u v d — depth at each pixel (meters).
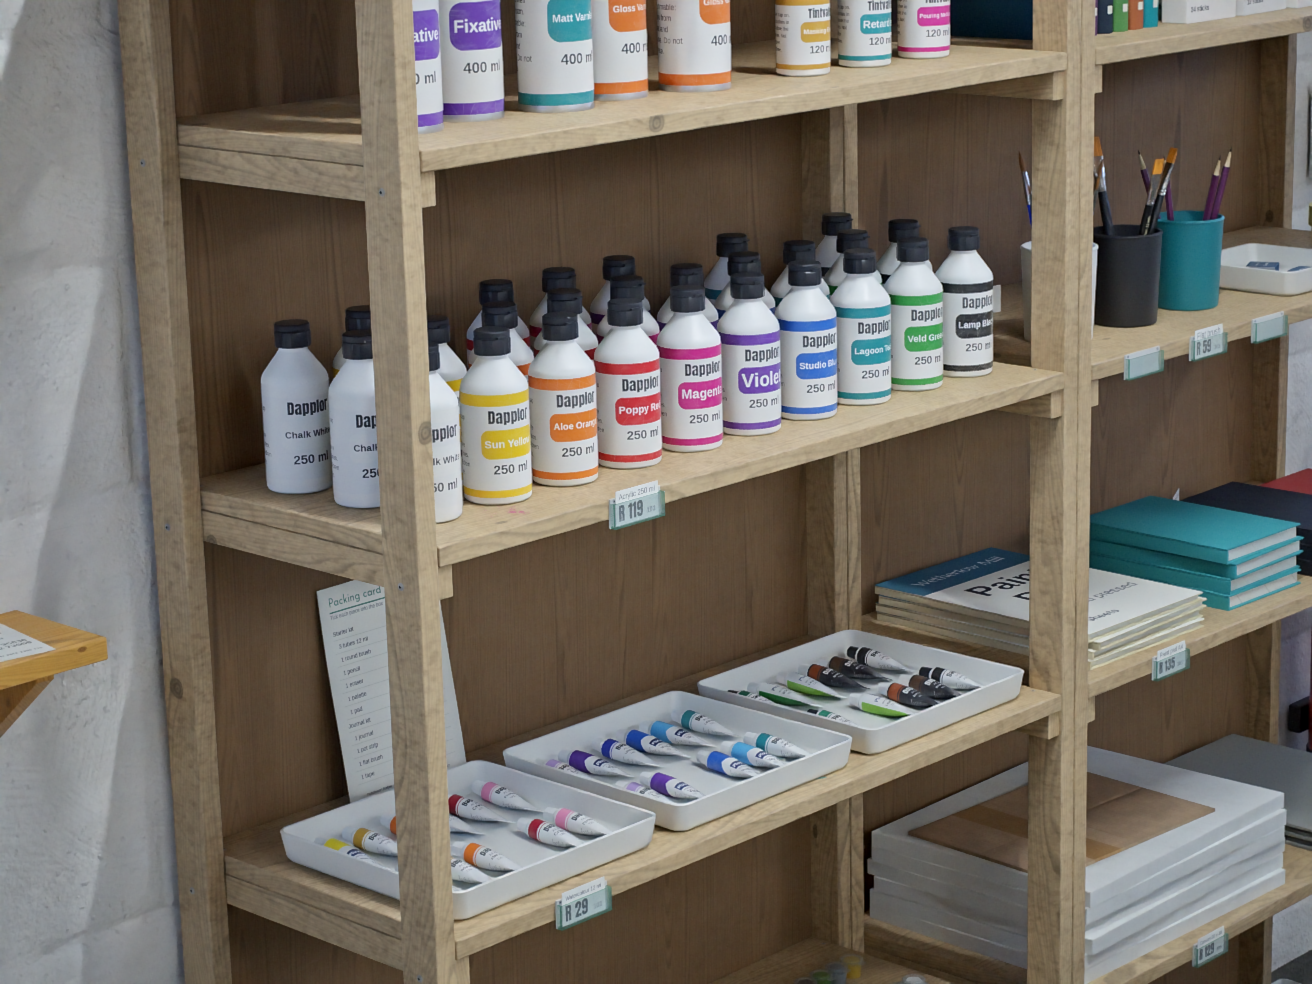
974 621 3.240
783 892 3.330
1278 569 3.408
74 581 2.572
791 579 3.257
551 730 2.988
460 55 2.455
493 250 2.853
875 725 2.965
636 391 2.602
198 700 2.619
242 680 2.705
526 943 3.035
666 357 2.661
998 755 3.596
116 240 2.551
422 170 2.307
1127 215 3.621
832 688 3.085
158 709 2.660
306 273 2.687
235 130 2.458
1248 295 3.356
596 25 2.578
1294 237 3.733
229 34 2.583
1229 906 3.415
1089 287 2.985
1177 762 3.834
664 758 2.884
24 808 2.572
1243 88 3.766
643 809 2.672
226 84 2.589
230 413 2.647
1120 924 3.250
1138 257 3.168
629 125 2.467
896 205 3.292
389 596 2.399
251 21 2.598
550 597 2.983
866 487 3.329
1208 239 3.254
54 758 2.587
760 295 2.719
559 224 2.913
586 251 2.946
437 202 2.791
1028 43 2.989
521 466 2.507
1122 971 3.259
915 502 3.399
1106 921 3.243
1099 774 3.562
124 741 2.640
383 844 2.636
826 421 2.786
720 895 3.250
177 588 2.600
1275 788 3.731
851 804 3.332
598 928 3.112
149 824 2.674
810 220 3.171
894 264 2.995
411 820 2.437
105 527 2.588
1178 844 3.330
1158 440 3.747
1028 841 3.130
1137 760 3.607
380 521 2.465
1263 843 3.452
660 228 3.019
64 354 2.527
